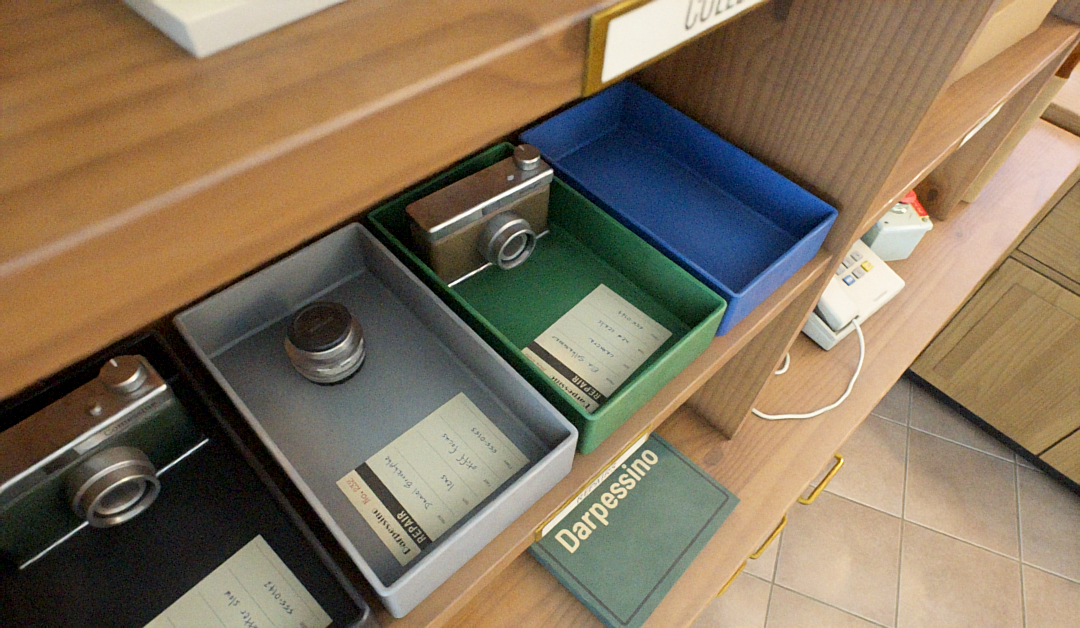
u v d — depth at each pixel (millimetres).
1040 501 1821
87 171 101
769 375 712
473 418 436
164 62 119
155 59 119
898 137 468
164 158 104
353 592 322
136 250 101
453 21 135
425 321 473
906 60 436
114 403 348
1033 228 1496
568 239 543
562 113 570
